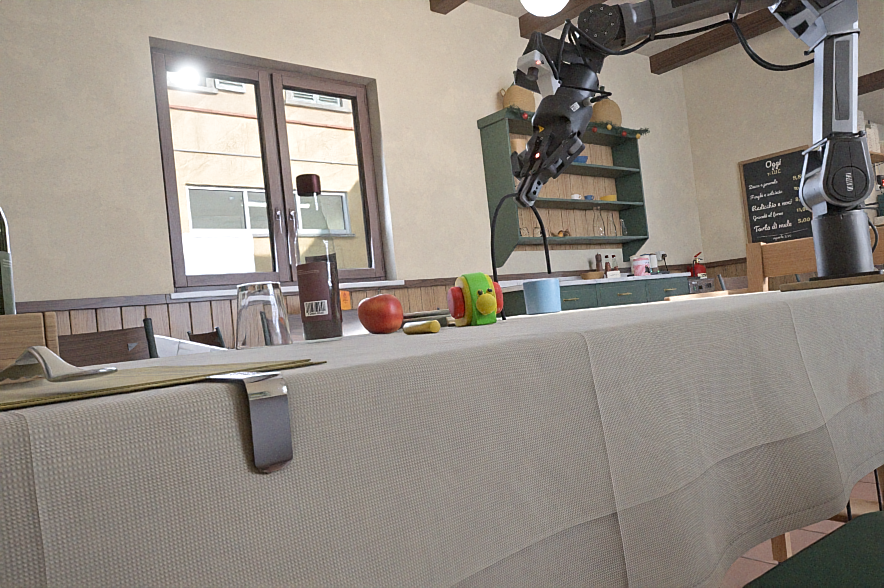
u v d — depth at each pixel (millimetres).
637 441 359
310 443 241
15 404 221
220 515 217
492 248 852
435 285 4435
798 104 6003
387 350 363
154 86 3503
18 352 478
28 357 339
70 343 1256
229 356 606
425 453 273
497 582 288
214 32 3630
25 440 188
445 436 281
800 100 5988
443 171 4604
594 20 929
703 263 6709
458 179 4687
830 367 541
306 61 3982
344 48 4168
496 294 813
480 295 778
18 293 2938
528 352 322
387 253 4327
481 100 4910
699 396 412
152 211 3330
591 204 5320
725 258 6590
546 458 320
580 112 913
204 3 3610
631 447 355
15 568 182
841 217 880
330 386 250
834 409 528
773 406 464
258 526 223
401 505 260
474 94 4869
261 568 221
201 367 353
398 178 4345
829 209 886
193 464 214
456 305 803
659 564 347
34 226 3001
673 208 6481
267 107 3892
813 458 470
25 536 184
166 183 3479
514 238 4667
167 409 213
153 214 3332
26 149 3010
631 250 5795
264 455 227
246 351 753
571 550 322
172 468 210
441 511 273
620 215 5859
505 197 874
